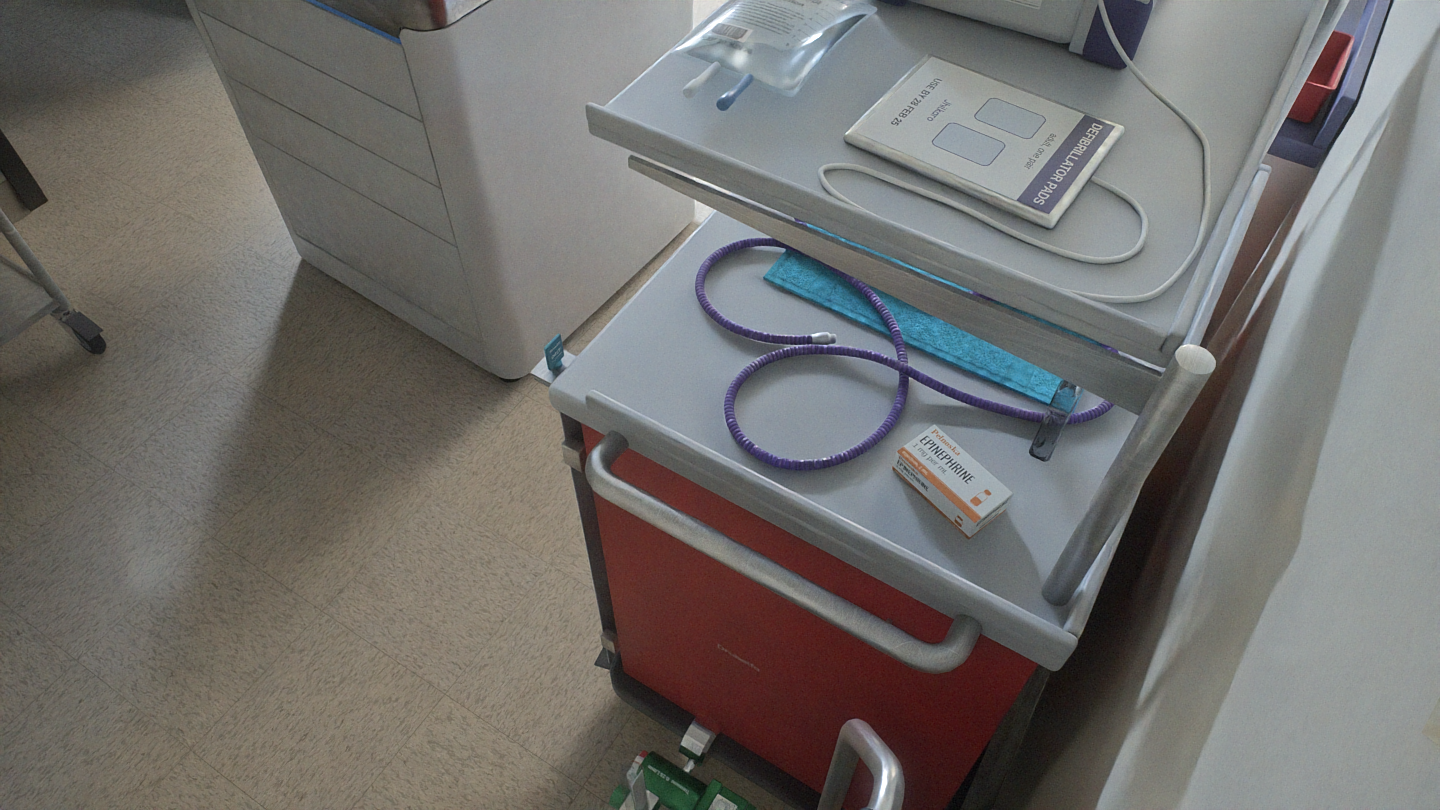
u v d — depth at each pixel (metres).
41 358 2.236
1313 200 1.233
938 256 0.696
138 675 1.772
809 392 1.007
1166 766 0.626
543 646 1.814
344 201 2.055
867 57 0.859
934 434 0.938
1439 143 0.705
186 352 2.251
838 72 0.845
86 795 1.642
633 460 1.056
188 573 1.901
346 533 1.959
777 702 1.313
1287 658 0.495
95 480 2.032
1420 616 0.368
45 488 2.018
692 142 0.782
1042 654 0.843
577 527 1.973
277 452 2.080
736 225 1.165
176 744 1.696
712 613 1.226
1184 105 0.820
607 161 2.059
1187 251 0.709
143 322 2.308
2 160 2.430
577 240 2.102
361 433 2.113
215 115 2.808
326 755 1.687
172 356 2.243
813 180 0.755
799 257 1.126
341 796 1.645
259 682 1.766
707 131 0.791
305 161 2.040
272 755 1.686
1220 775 0.511
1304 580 0.528
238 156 2.694
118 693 1.751
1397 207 0.740
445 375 2.216
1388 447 0.497
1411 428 0.476
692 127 0.795
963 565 0.884
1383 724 0.356
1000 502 0.891
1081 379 0.694
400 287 2.175
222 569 1.907
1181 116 0.803
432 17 1.498
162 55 2.993
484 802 1.641
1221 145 0.786
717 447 0.963
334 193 2.058
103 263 2.429
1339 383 0.658
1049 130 0.781
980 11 0.873
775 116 0.805
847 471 0.947
